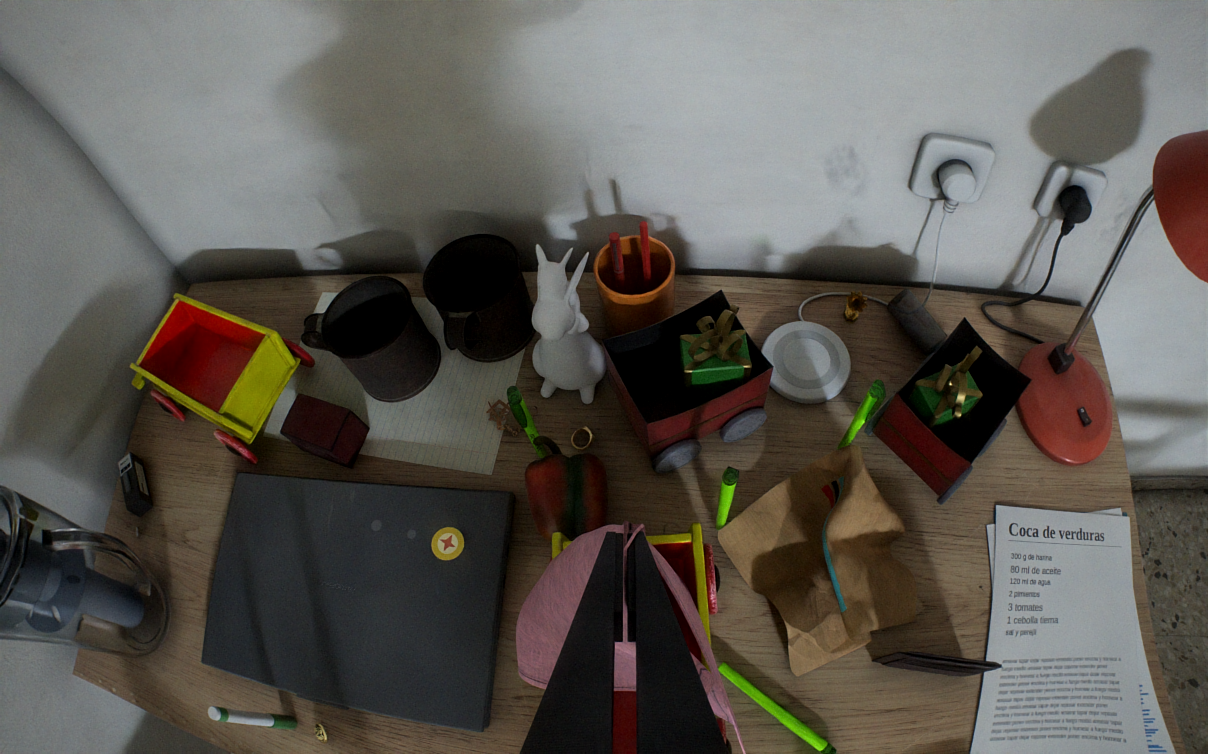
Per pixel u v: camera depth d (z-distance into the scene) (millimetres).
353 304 677
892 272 700
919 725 472
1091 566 502
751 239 690
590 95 542
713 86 516
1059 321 648
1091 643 463
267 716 487
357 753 517
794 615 516
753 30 456
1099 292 484
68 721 573
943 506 570
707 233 691
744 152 580
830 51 459
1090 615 477
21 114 504
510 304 646
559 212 688
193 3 429
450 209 699
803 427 630
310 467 672
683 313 593
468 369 708
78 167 596
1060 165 483
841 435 620
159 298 810
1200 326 639
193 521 655
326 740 514
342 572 585
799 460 614
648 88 528
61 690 569
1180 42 346
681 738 107
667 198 651
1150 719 416
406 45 500
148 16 435
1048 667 464
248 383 625
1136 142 430
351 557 592
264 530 615
